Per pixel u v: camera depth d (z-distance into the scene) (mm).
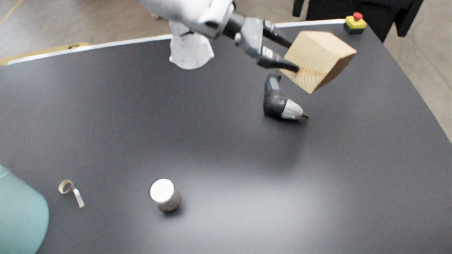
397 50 2085
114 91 924
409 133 728
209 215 626
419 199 604
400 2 1197
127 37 2450
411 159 675
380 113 782
